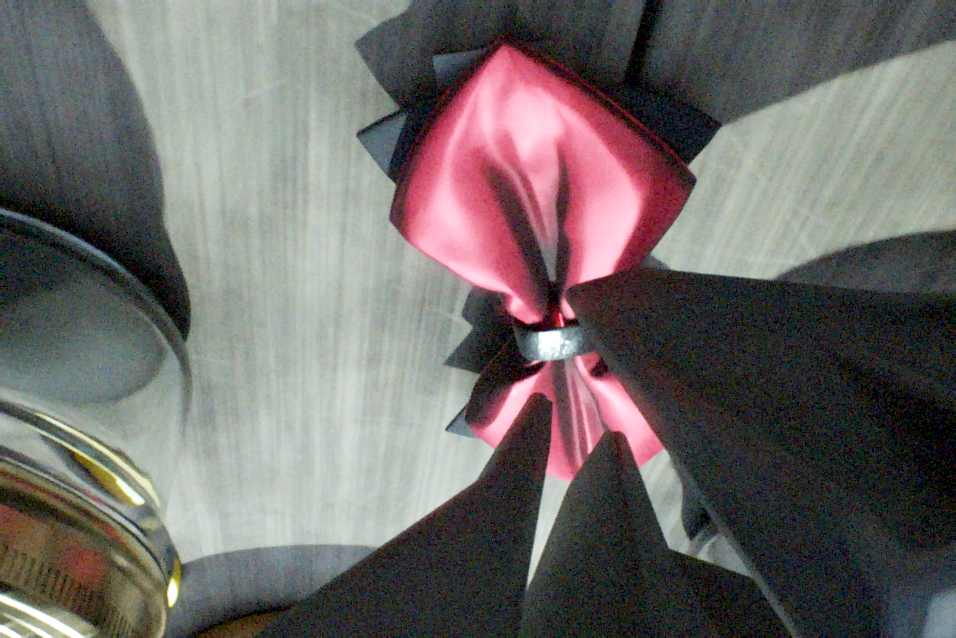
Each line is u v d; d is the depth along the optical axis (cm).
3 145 19.5
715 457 10.4
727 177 19.4
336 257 21.5
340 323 23.2
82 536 16.9
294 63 17.8
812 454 11.1
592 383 20.7
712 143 18.8
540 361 20.6
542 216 18.0
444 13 16.9
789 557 9.2
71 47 17.7
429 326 23.1
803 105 18.1
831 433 11.4
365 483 28.4
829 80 17.6
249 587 33.7
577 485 14.2
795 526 8.8
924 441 10.8
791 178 19.4
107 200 20.5
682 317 13.6
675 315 13.7
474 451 27.0
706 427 10.5
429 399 25.3
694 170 19.3
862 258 20.9
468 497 10.8
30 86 18.4
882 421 11.4
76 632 16.5
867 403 11.7
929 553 7.7
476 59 15.7
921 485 10.5
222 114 18.7
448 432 26.3
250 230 21.0
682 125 17.0
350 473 28.0
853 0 16.5
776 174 19.3
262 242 21.2
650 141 16.5
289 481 28.5
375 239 21.1
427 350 23.8
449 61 17.4
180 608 35.2
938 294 12.6
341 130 18.9
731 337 13.1
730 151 18.9
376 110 18.5
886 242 20.6
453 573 9.6
